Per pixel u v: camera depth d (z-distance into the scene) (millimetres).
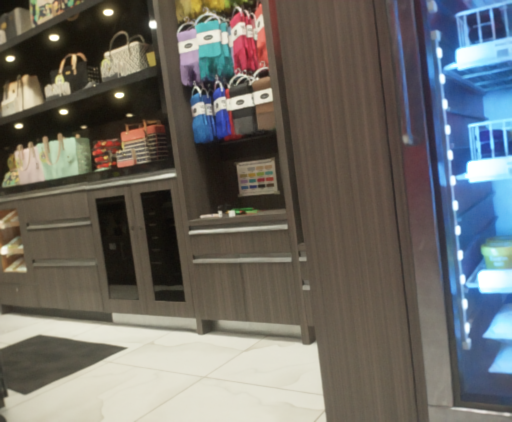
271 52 2174
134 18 3090
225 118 2444
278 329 2417
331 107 924
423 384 887
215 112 2531
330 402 998
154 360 2308
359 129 899
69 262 3177
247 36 2423
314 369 1964
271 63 2180
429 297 833
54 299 3292
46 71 3746
